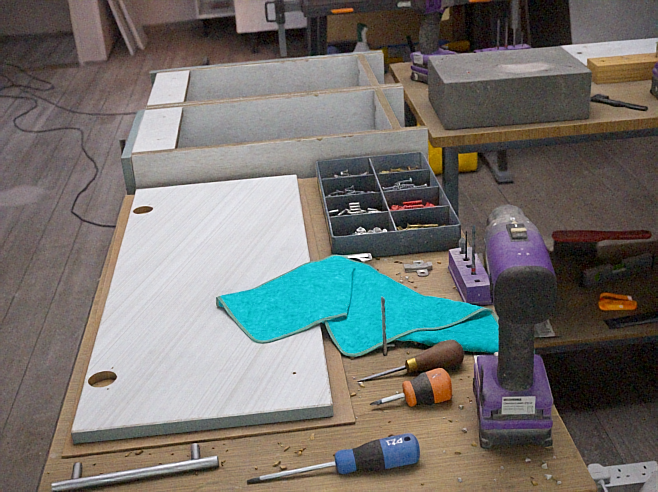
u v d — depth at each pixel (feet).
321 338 3.727
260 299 3.956
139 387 3.489
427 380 3.356
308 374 3.495
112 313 4.027
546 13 15.912
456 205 6.204
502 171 11.950
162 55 19.617
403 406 3.388
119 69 18.783
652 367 7.967
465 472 3.034
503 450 3.123
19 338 9.136
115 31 20.696
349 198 4.933
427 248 4.508
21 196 12.652
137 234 4.775
